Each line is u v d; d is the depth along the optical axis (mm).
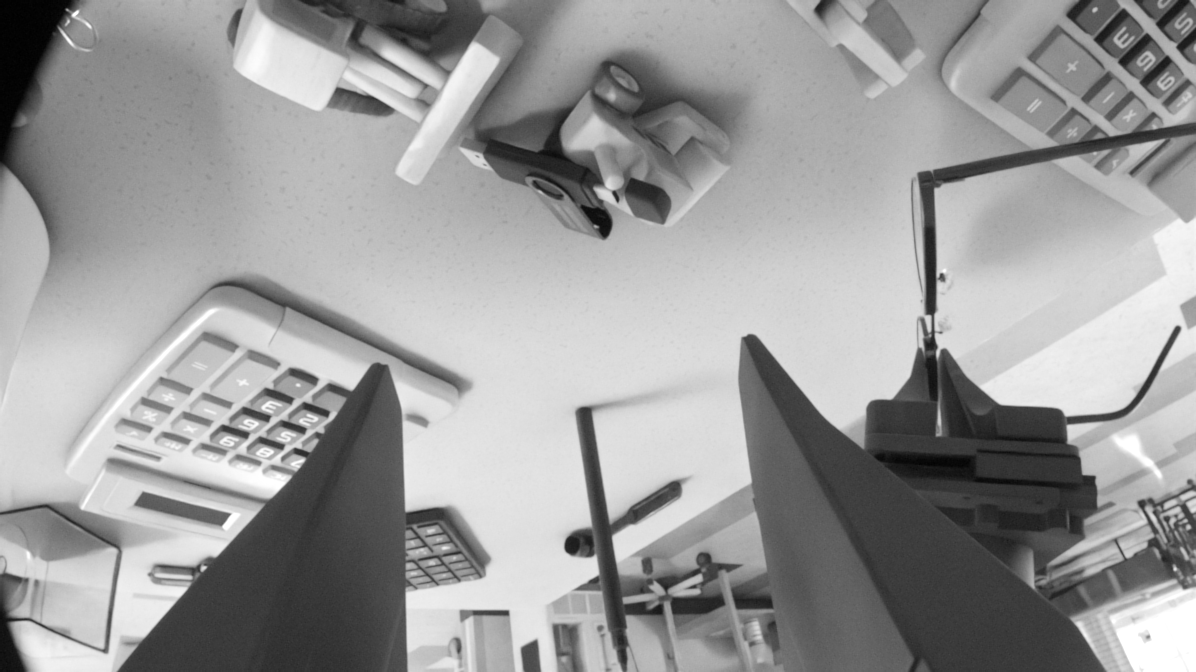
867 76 185
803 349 378
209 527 344
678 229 273
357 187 218
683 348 349
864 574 79
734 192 262
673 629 3126
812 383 417
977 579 77
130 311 234
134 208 198
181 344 241
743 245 291
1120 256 1761
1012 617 72
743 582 3936
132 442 284
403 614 111
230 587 72
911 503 87
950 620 72
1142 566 4829
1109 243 357
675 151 222
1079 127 251
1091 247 356
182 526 334
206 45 163
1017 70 224
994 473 175
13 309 165
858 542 82
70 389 259
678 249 283
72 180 181
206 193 203
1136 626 9450
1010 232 328
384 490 106
